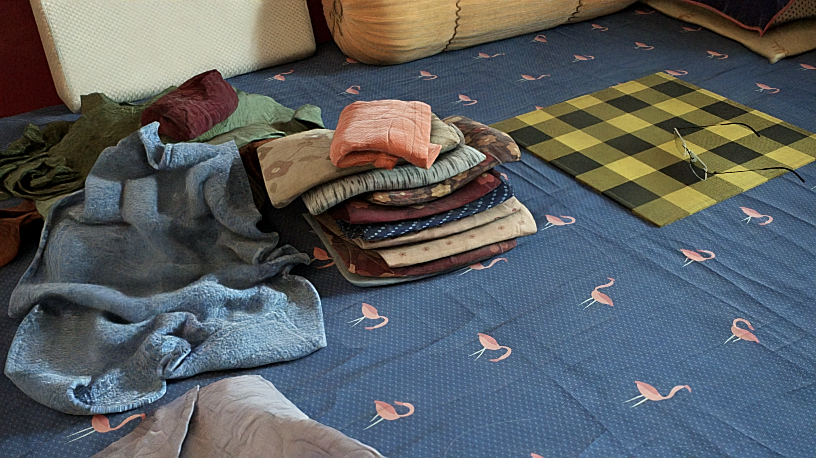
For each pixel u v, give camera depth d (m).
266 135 1.063
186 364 0.777
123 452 0.685
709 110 1.290
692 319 0.852
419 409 0.747
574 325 0.847
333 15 1.454
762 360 0.797
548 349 0.815
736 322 0.847
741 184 1.086
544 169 1.139
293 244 0.985
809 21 1.578
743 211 1.035
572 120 1.266
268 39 1.452
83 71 1.292
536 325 0.847
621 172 1.120
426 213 0.887
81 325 0.853
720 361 0.796
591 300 0.882
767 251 0.958
